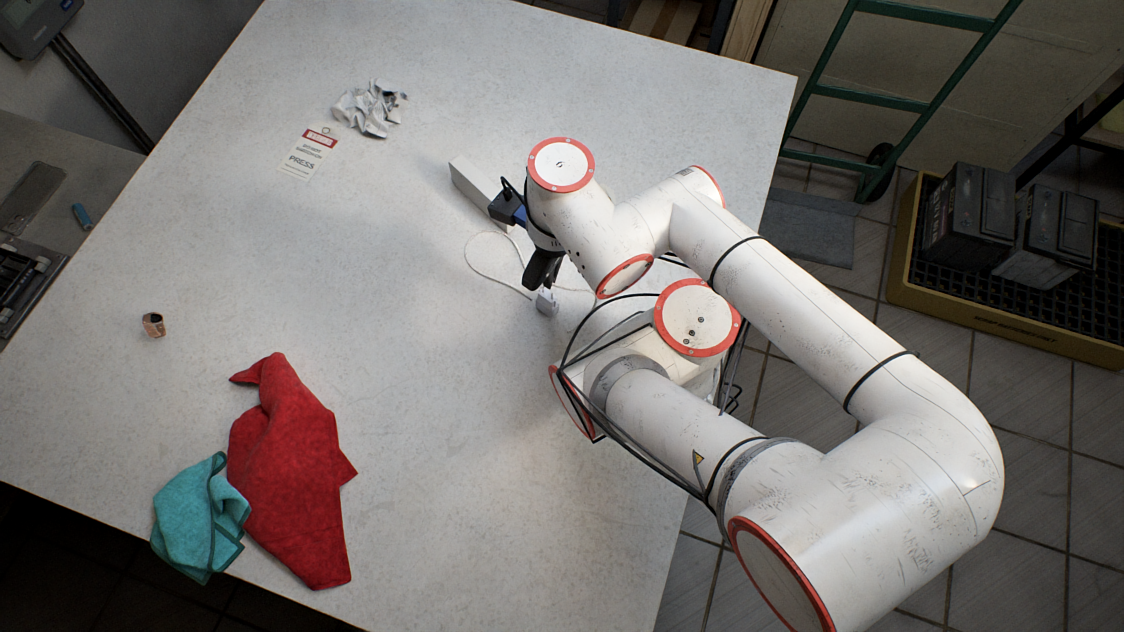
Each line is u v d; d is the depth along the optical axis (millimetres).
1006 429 1966
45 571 1779
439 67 1354
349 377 1079
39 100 1750
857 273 2176
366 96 1278
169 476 1012
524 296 1142
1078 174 2350
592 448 1035
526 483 1012
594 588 952
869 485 491
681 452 653
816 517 483
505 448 1034
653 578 959
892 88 2072
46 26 1616
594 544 977
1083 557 1819
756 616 1751
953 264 2021
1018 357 2060
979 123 2074
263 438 984
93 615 1737
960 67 1654
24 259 1287
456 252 1177
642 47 1382
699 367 900
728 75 1353
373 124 1266
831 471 513
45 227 1341
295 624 1732
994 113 2027
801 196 2229
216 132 1281
